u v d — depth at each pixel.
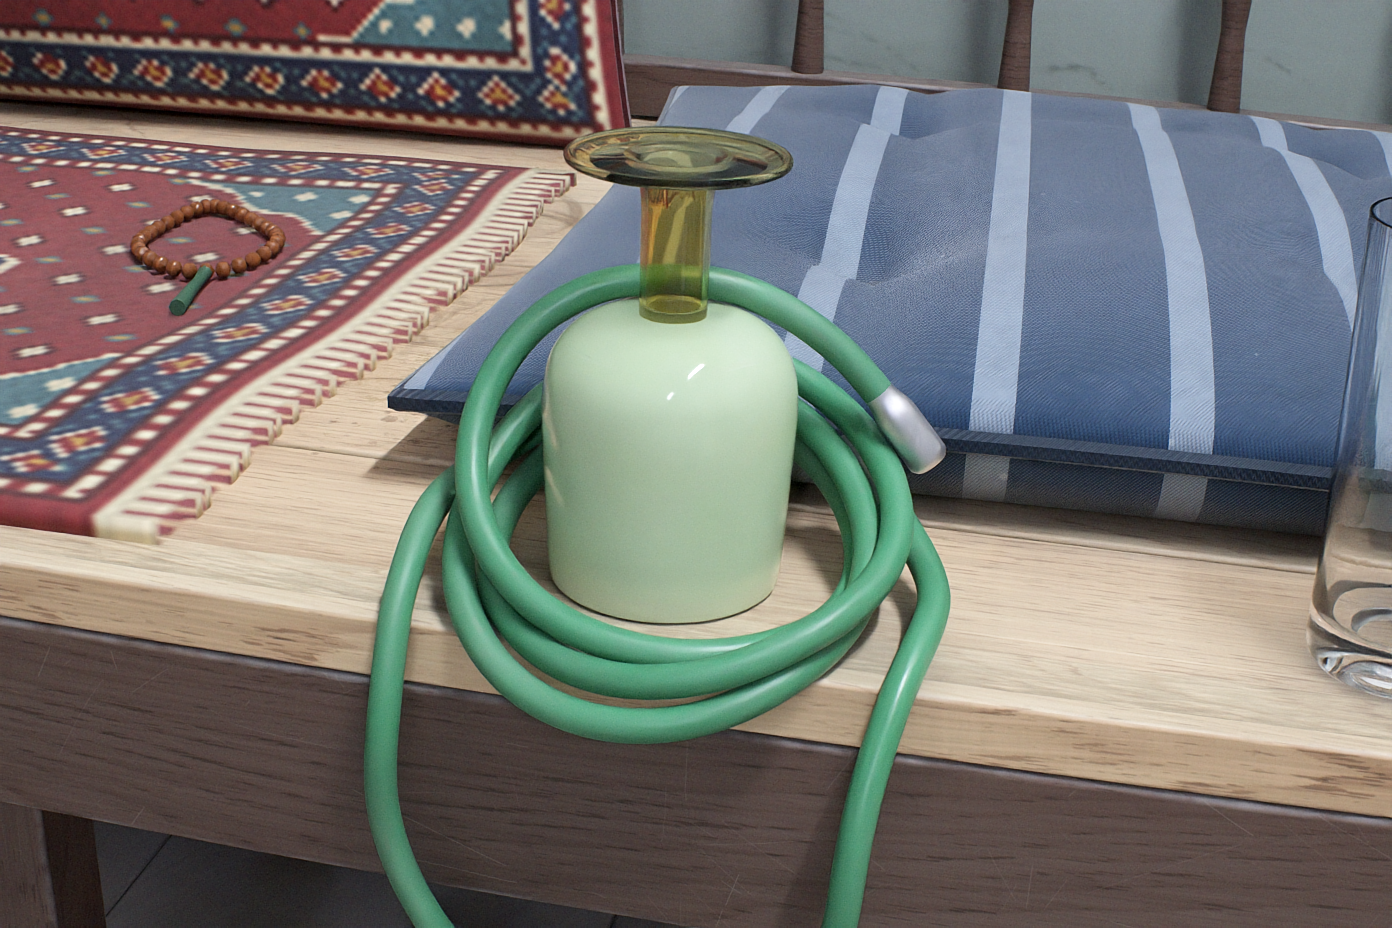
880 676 0.565
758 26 1.254
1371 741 0.538
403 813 0.614
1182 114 1.006
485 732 0.594
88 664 0.619
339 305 0.834
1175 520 0.678
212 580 0.605
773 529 0.596
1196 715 0.550
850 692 0.561
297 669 0.602
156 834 1.183
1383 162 0.973
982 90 1.037
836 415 0.626
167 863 1.154
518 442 0.620
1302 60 1.185
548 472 0.595
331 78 1.138
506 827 0.607
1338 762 0.535
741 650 0.547
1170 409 0.646
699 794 0.586
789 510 0.680
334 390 0.755
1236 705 0.556
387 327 0.834
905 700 0.546
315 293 0.851
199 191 1.017
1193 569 0.642
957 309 0.689
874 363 0.608
